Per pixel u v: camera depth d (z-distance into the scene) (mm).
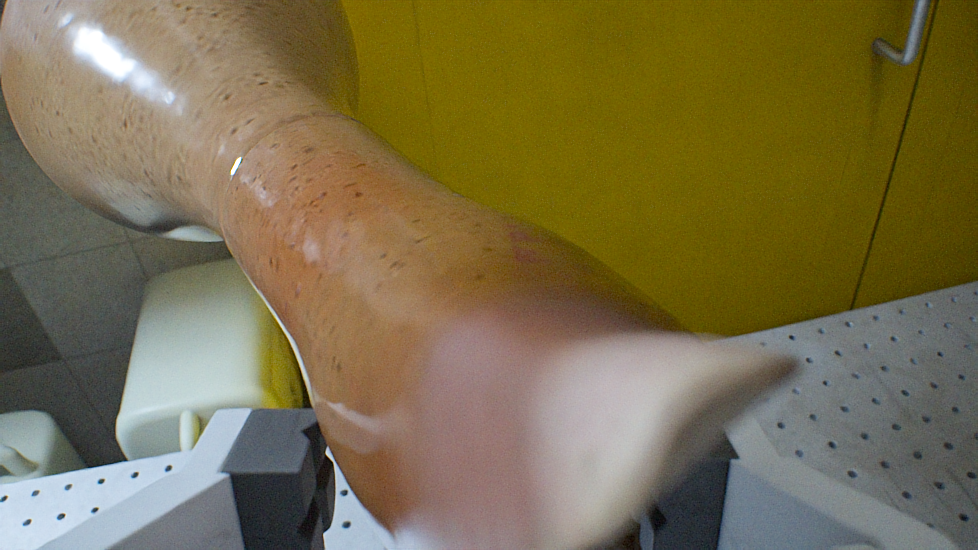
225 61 163
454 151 490
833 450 472
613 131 509
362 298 84
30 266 984
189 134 156
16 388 1104
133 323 1082
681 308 635
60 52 192
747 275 629
